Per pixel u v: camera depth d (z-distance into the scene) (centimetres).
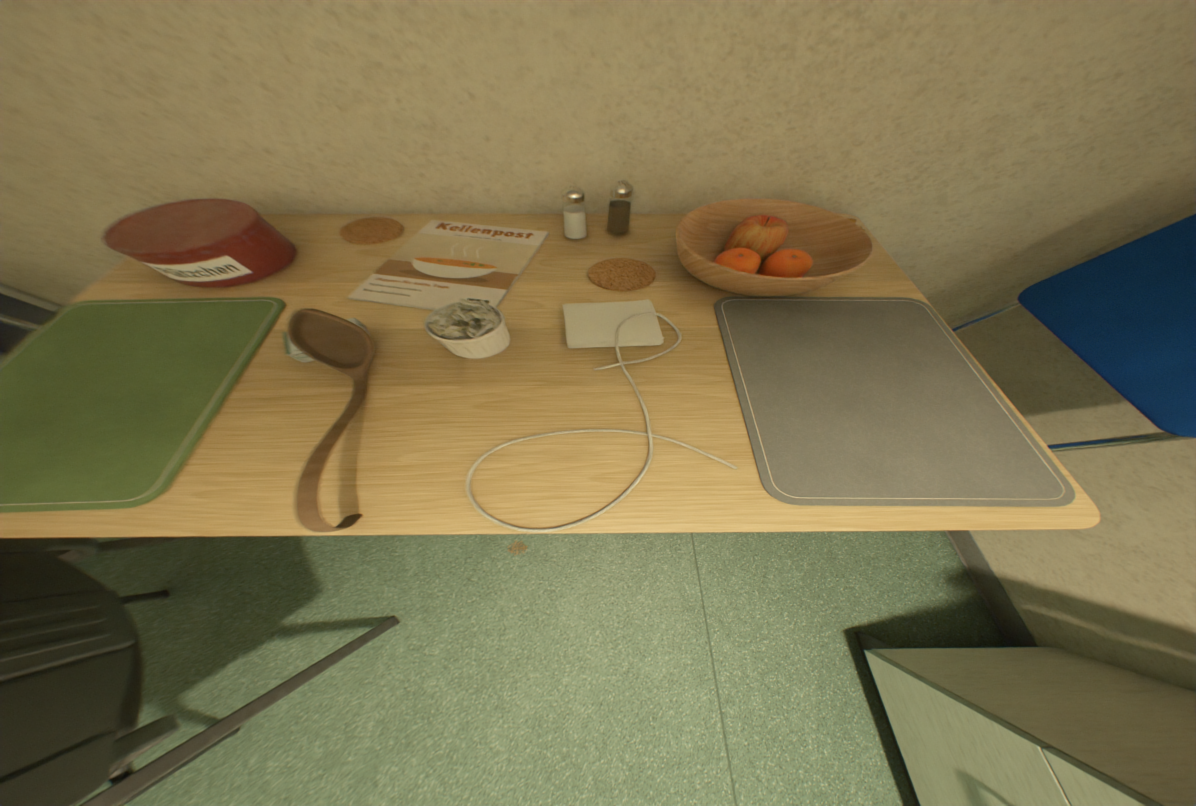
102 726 35.0
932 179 51.1
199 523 28.2
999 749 47.6
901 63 37.4
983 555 85.2
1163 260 46.6
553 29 34.5
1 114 41.7
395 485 30.0
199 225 41.1
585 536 92.7
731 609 83.4
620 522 28.3
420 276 45.2
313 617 82.2
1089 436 67.0
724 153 47.0
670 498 29.4
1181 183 52.0
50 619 37.7
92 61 36.7
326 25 34.1
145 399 34.6
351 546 91.1
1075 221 59.1
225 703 73.6
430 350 38.7
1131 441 50.4
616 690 75.0
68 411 33.7
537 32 34.7
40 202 53.9
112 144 45.2
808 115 42.4
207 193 52.5
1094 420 66.3
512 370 37.1
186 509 28.8
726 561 89.4
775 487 29.7
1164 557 58.3
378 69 37.6
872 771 68.3
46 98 40.1
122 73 37.8
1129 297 49.2
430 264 46.7
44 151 46.1
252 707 51.6
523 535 92.7
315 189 52.0
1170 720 48.1
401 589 85.6
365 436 32.6
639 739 70.7
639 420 33.7
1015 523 28.4
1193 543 55.5
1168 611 58.0
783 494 29.4
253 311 41.7
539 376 36.7
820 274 43.2
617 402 34.9
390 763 68.6
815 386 35.7
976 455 31.5
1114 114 42.5
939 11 33.4
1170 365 45.8
